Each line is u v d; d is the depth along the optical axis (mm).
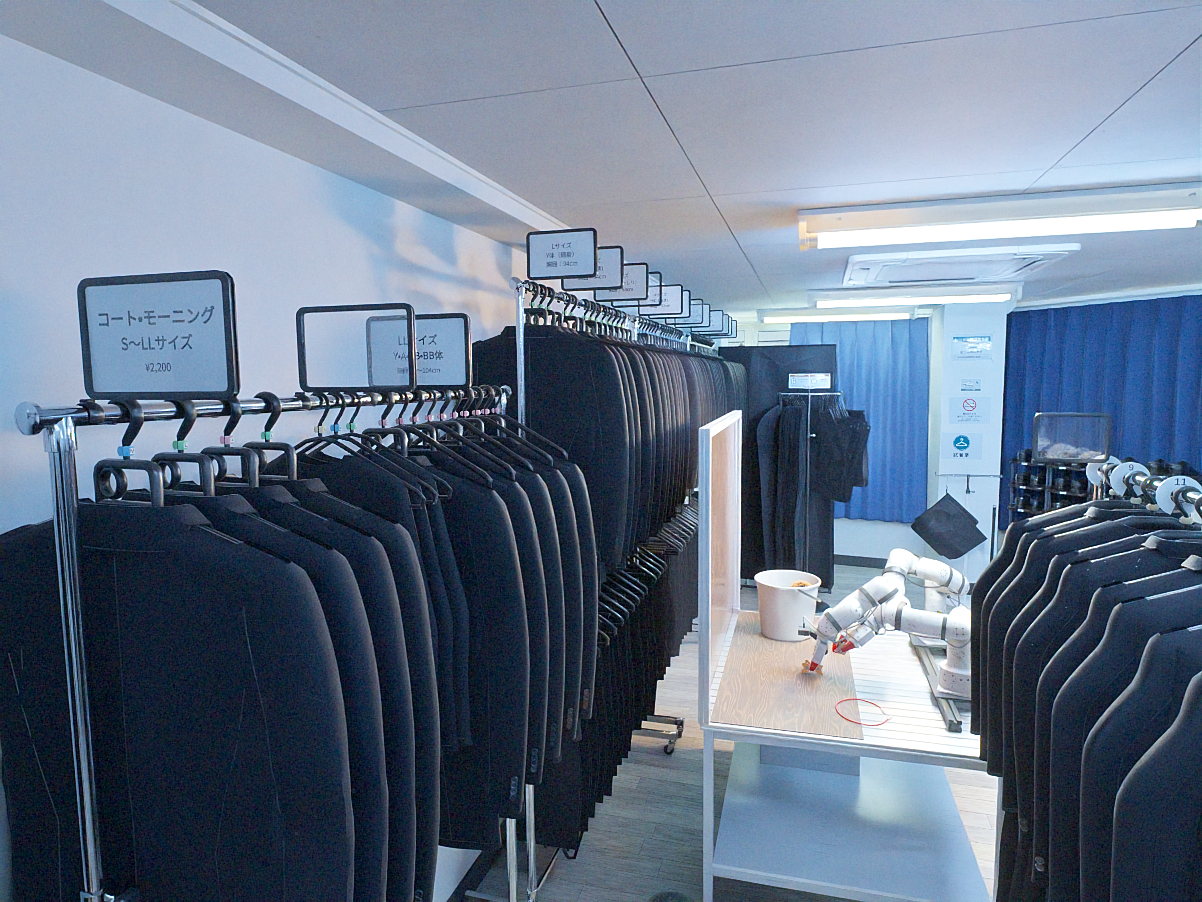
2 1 952
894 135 1714
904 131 1686
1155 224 2322
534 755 1573
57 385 1127
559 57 1278
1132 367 5100
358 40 1207
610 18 1141
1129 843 950
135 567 910
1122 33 1209
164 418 974
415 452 1566
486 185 2063
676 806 3054
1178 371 4833
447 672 1307
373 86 1397
